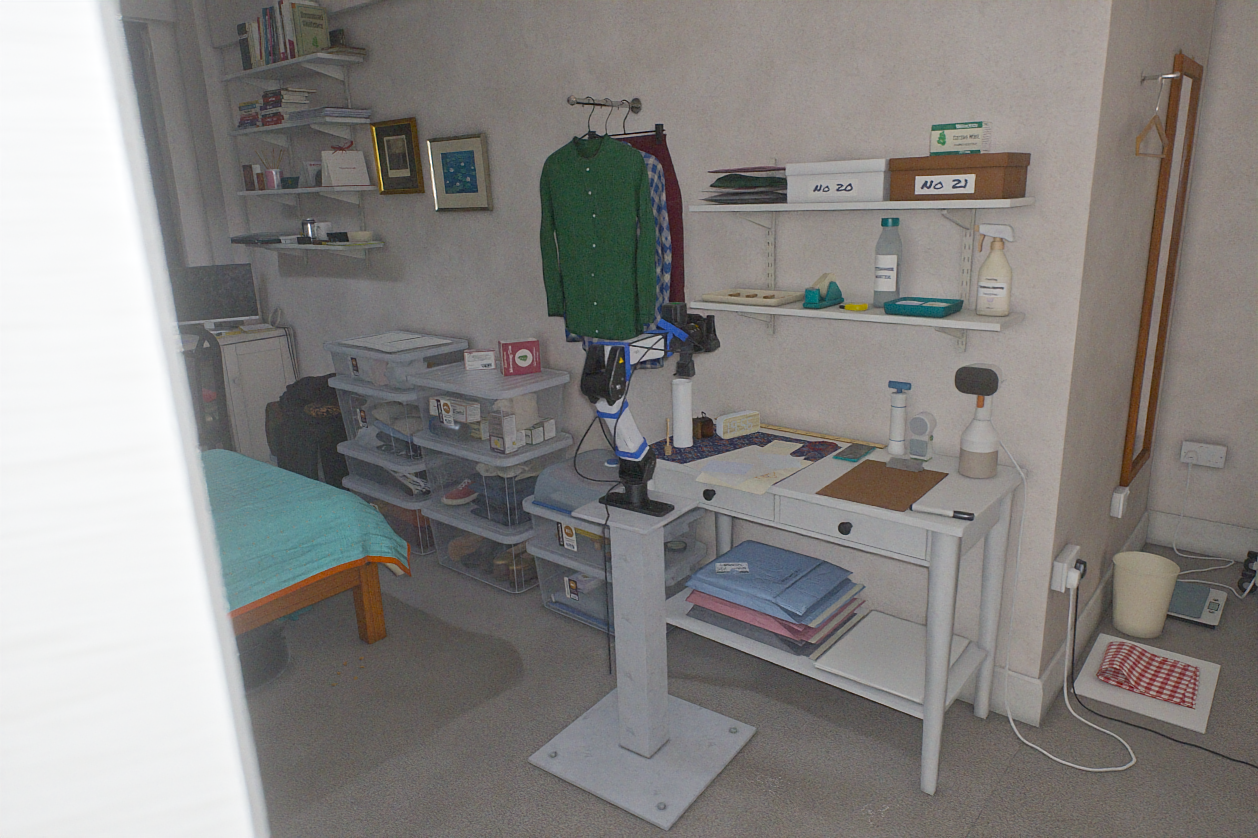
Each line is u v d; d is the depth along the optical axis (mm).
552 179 2762
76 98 218
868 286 2403
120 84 236
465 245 3516
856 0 2241
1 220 218
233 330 4626
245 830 283
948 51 2121
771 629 2389
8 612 240
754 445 2510
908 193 2067
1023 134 2054
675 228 2706
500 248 3380
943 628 1976
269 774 2271
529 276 3307
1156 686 2503
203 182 4687
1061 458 2169
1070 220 2030
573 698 2566
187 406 275
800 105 2411
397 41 3500
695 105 2638
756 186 2392
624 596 2170
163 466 247
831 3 2286
